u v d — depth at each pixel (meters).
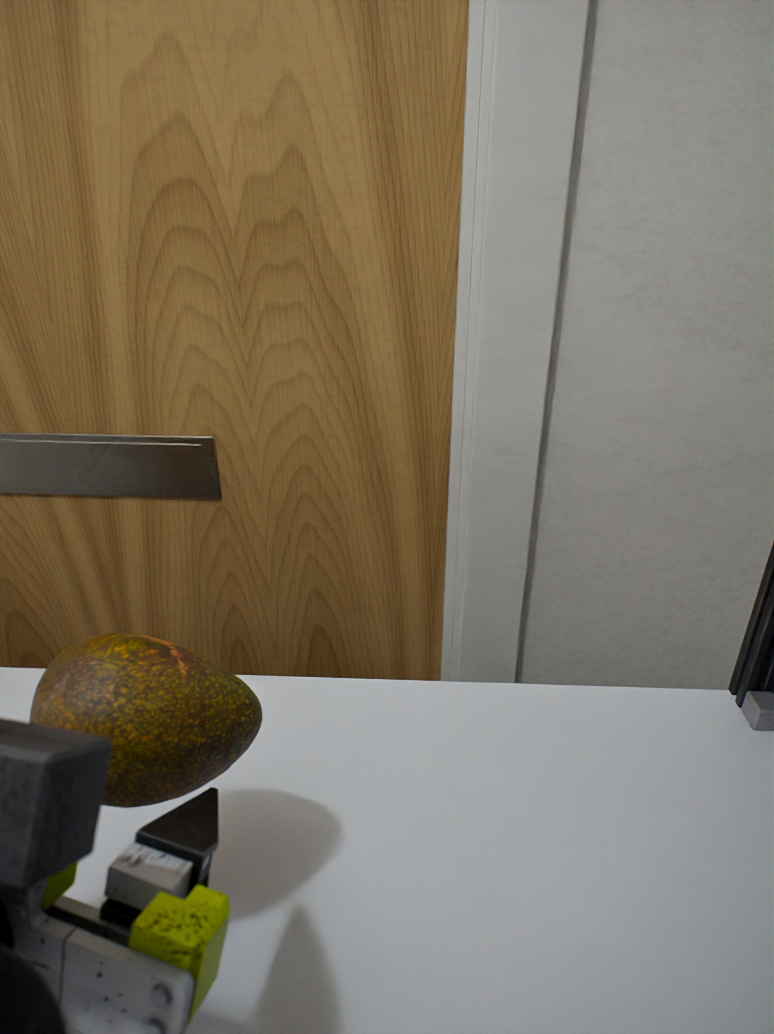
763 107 0.573
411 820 0.396
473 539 0.774
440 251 0.678
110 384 0.768
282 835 0.388
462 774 0.425
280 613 0.906
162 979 0.192
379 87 0.615
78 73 0.626
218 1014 0.309
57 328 0.741
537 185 0.599
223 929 0.212
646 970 0.324
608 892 0.358
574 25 0.543
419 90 0.614
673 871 0.368
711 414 0.702
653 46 0.558
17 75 0.630
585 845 0.382
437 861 0.374
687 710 0.472
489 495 0.746
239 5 0.593
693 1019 0.306
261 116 0.632
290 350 0.736
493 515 0.757
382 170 0.647
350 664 0.940
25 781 0.156
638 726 0.459
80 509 0.849
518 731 0.456
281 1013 0.309
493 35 0.561
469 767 0.430
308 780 0.422
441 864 0.372
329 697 0.485
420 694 0.487
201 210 0.675
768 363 0.674
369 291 0.701
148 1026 0.192
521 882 0.363
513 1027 0.303
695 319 0.658
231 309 0.719
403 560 0.854
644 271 0.641
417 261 0.684
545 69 0.558
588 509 0.763
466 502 0.768
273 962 0.328
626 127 0.587
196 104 0.631
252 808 0.404
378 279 0.695
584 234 0.629
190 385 0.762
